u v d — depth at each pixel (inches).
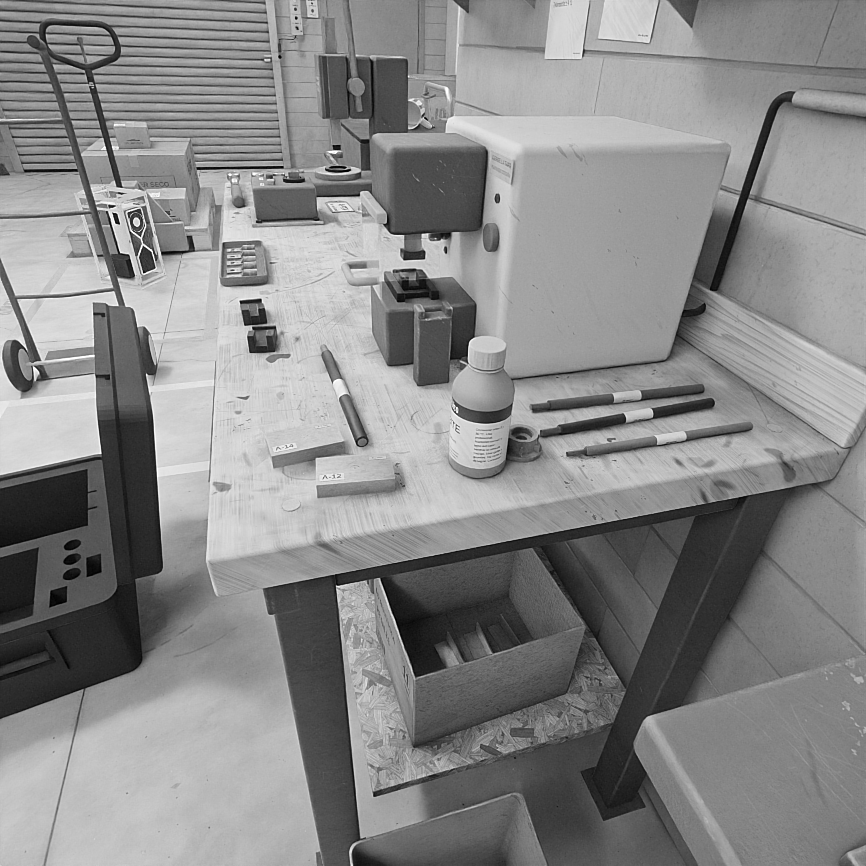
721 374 28.62
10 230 155.13
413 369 26.91
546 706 40.78
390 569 21.80
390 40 224.56
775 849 8.98
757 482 23.20
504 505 20.06
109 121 213.00
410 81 168.34
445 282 29.70
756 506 25.56
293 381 26.73
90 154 143.62
